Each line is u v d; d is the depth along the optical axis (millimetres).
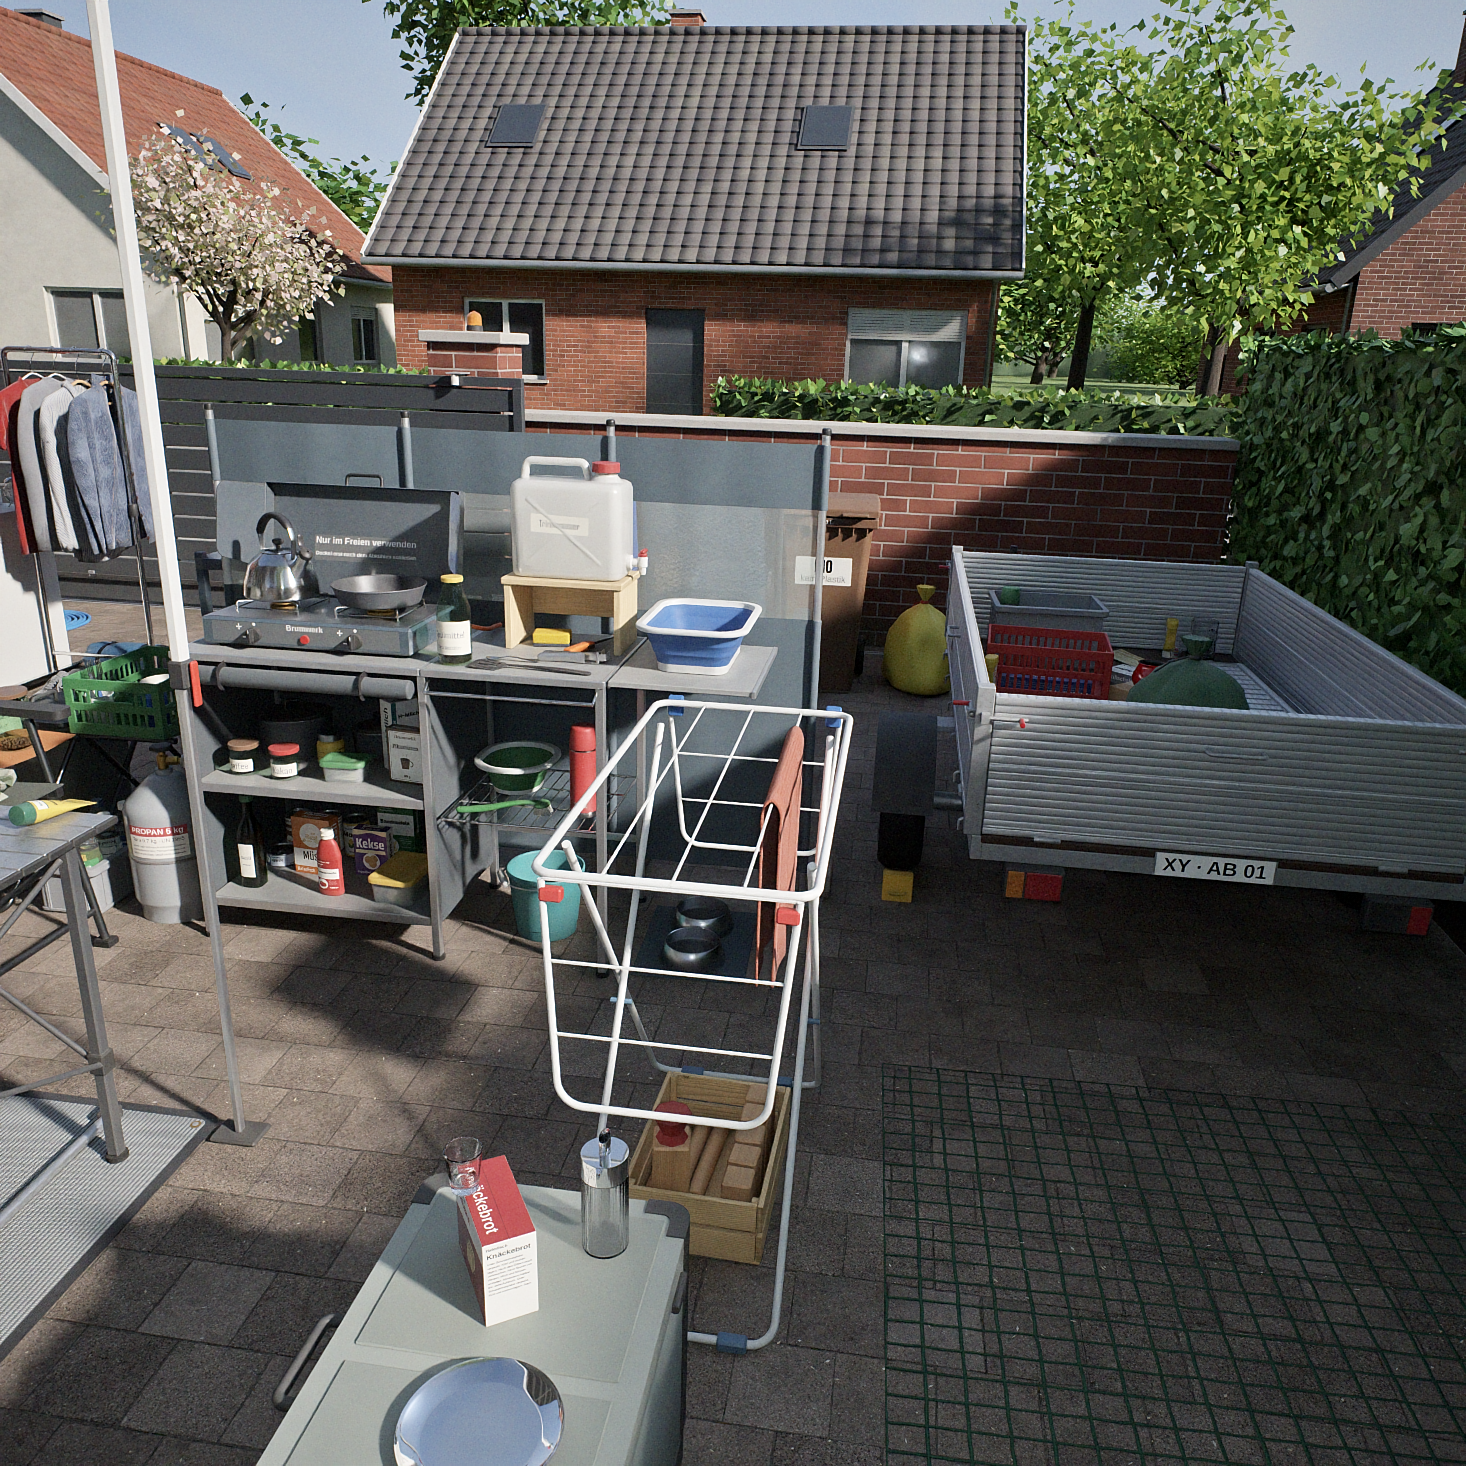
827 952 3157
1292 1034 2840
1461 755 2481
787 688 3237
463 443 3147
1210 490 5968
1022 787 2646
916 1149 2385
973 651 2971
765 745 3292
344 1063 2605
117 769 3604
